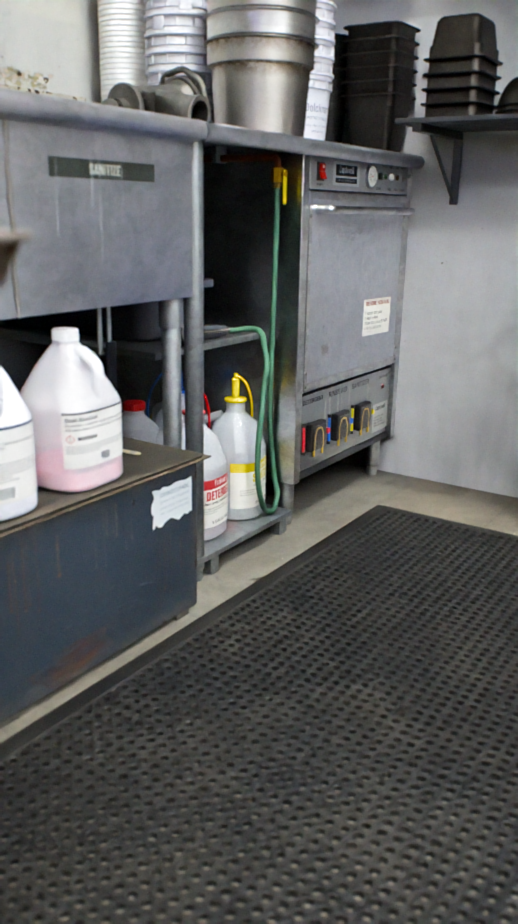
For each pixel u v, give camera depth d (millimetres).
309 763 1229
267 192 1937
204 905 975
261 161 1891
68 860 1037
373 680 1455
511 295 2289
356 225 2131
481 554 2000
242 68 1872
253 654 1525
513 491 2424
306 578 1846
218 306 2095
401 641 1583
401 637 1596
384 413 2525
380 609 1709
